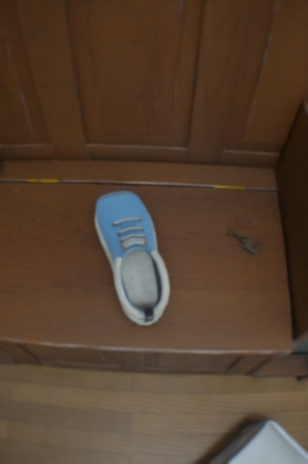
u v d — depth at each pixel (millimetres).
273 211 747
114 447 948
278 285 677
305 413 985
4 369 1038
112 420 983
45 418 979
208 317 650
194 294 669
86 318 647
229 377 1040
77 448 943
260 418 984
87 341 629
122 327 641
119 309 655
